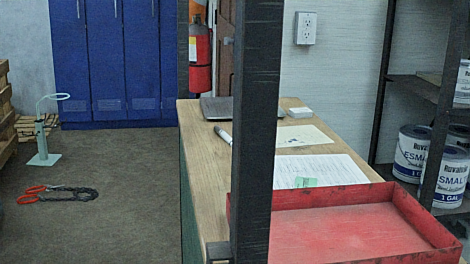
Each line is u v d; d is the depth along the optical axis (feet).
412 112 6.278
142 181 9.668
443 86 4.554
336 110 6.047
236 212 1.583
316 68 5.783
